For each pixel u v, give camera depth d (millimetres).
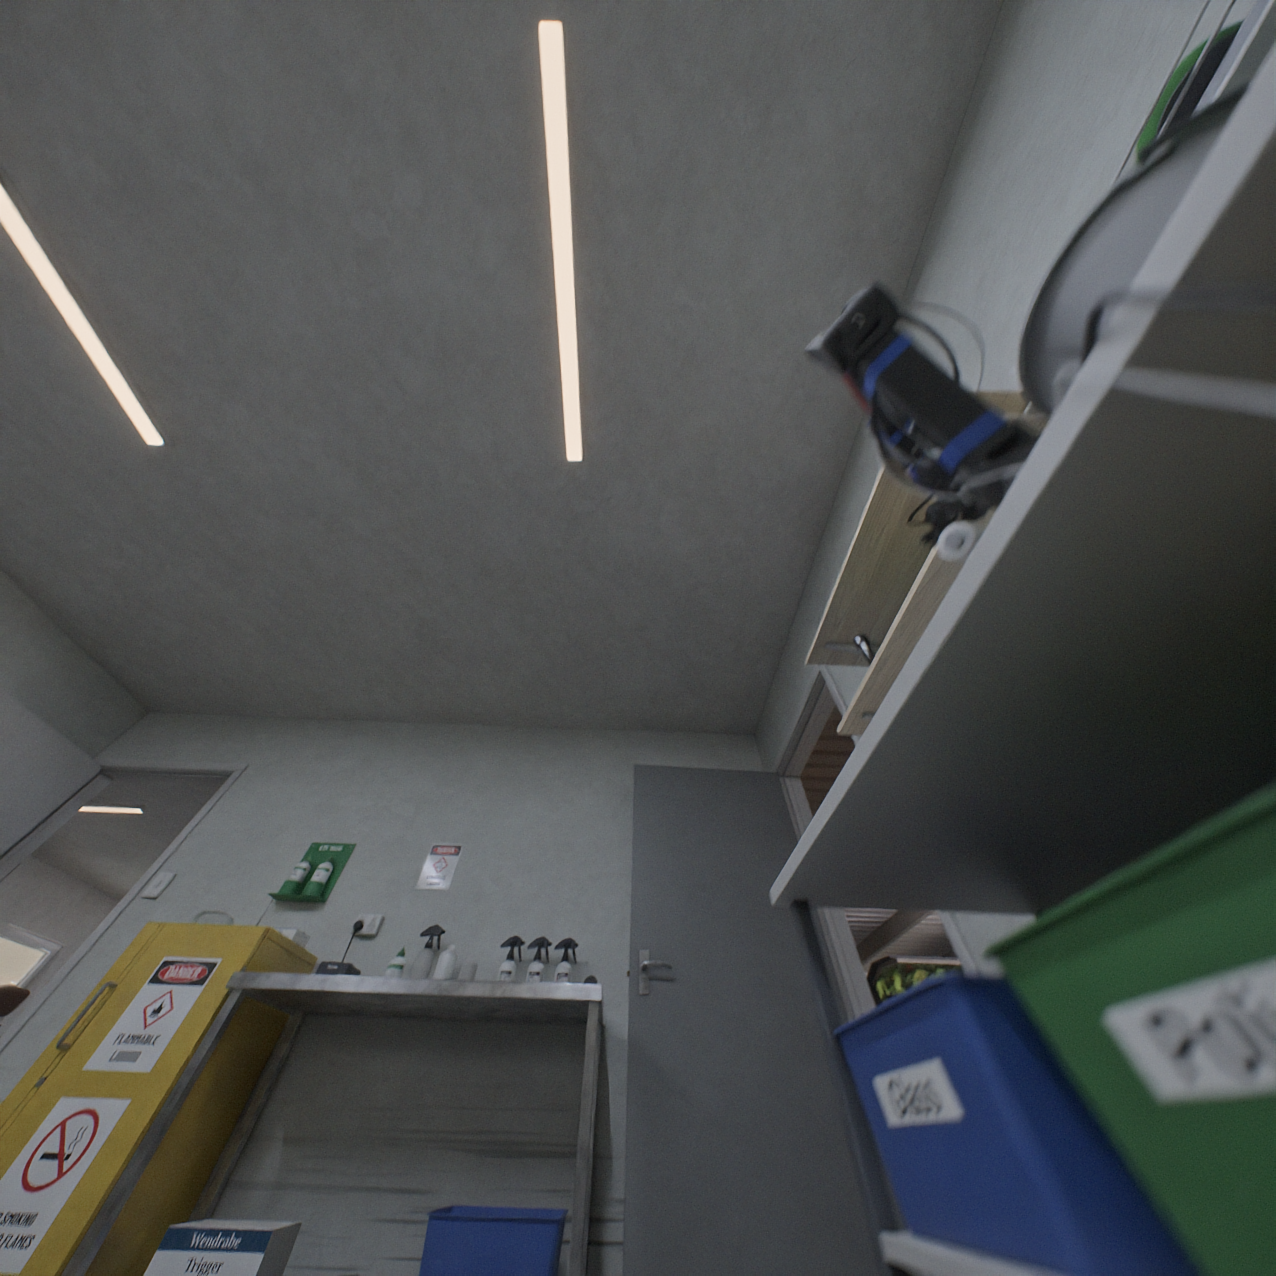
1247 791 603
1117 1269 348
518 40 1190
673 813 2342
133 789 4203
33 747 2407
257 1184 1480
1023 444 448
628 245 1453
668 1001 1706
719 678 2761
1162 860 289
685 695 2871
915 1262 499
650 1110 1471
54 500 2088
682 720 3037
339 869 2291
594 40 1187
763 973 1799
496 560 2244
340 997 1605
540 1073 1713
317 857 2337
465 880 2274
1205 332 275
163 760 2796
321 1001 1659
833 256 1459
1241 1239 259
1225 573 385
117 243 1480
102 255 1501
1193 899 277
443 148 1322
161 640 2662
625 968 1993
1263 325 272
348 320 1604
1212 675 464
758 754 2975
